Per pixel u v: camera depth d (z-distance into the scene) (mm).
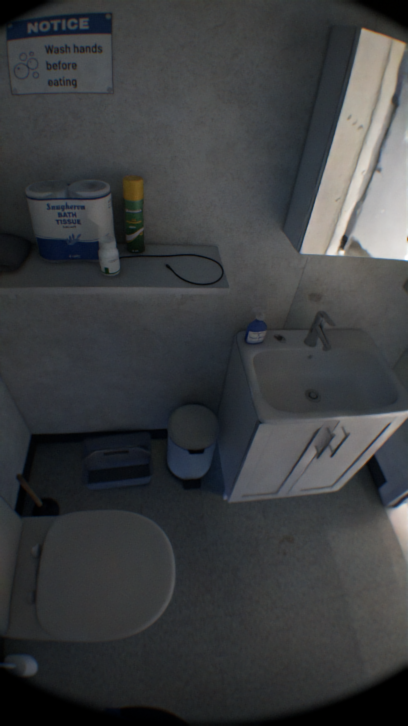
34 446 1749
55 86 707
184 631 1247
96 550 1056
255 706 1048
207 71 729
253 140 856
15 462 1492
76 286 845
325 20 656
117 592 973
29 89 701
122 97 748
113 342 1322
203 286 896
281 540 1548
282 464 1338
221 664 1167
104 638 882
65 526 1101
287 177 937
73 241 877
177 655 1180
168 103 771
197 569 1429
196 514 1608
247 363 1216
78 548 1053
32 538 1098
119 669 1120
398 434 1626
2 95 700
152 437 1871
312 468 1388
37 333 1243
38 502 1421
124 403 1618
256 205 989
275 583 1408
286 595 1374
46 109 741
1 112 727
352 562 1488
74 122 773
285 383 1345
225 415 1583
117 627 904
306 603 1352
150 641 1208
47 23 603
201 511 1620
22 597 960
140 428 1795
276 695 1083
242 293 1221
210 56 706
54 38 632
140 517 1157
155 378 1510
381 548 1539
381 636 1249
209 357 1451
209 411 1608
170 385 1559
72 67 684
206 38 677
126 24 637
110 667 1121
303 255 1134
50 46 643
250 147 868
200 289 894
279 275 1182
